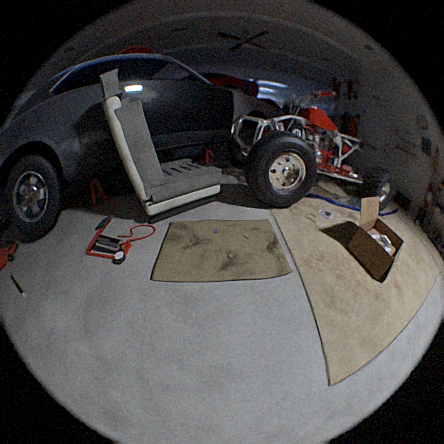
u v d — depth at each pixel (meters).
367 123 1.874
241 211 1.003
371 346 0.227
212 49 2.099
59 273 0.481
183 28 1.025
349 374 0.183
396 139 1.164
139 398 0.178
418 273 0.360
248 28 1.079
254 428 0.119
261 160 0.798
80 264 0.567
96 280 0.513
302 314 0.434
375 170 0.931
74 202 1.240
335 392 0.151
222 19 0.819
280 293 0.518
